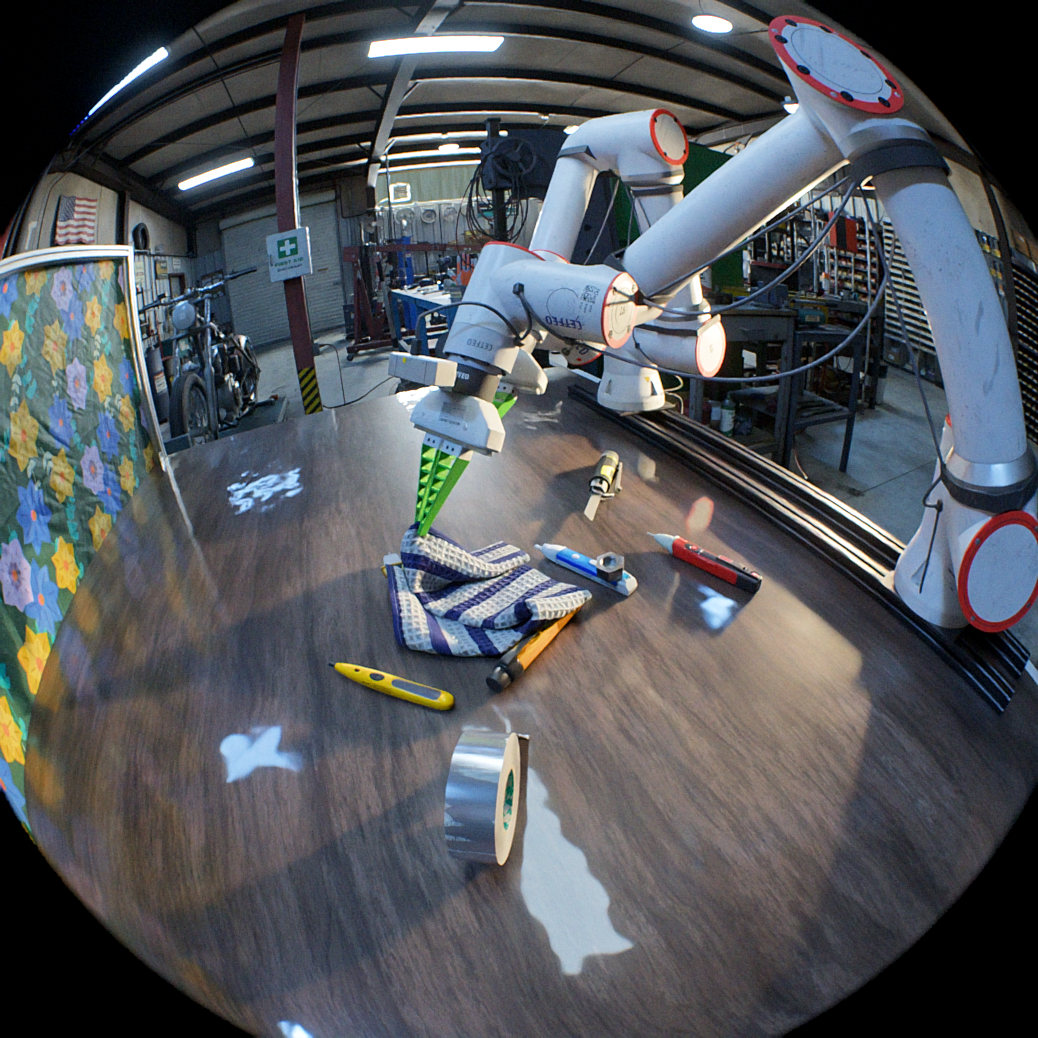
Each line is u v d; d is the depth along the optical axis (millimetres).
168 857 261
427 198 9136
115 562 709
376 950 230
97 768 324
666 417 1032
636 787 358
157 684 460
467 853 267
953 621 381
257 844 303
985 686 316
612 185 1892
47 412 570
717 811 323
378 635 545
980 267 175
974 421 238
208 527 800
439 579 588
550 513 757
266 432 1255
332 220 8529
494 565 616
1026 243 1590
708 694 435
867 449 2668
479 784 275
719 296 1766
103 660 482
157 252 5654
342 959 217
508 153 1562
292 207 2762
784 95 4244
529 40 3606
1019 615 226
